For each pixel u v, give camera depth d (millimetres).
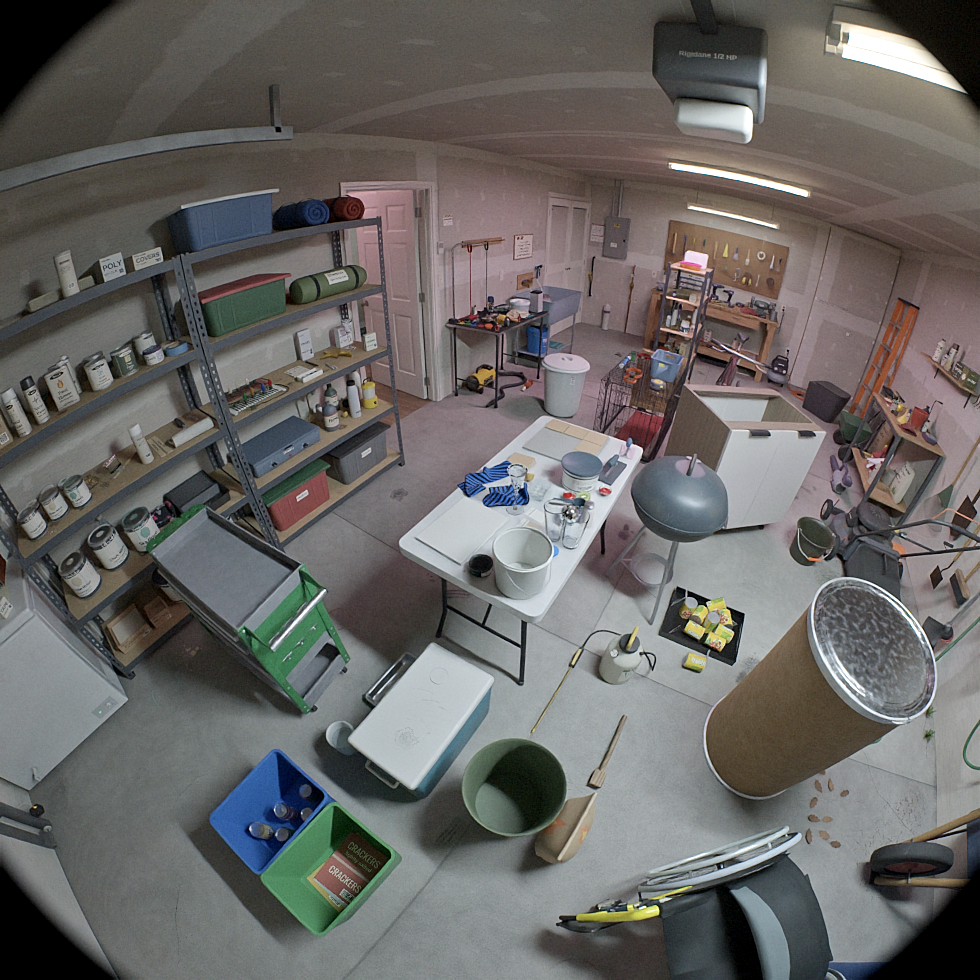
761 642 1919
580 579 2326
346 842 1187
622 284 5821
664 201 4739
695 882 750
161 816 1101
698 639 1929
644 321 5961
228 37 521
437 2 557
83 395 1222
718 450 2081
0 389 993
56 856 747
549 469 1907
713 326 5376
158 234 1410
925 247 2273
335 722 1486
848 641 942
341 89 1138
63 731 1122
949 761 1025
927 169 771
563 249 5159
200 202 1238
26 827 741
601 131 1986
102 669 1411
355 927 926
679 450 2516
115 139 874
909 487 2544
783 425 2035
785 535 2585
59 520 1211
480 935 940
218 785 1288
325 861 1117
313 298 2010
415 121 1862
